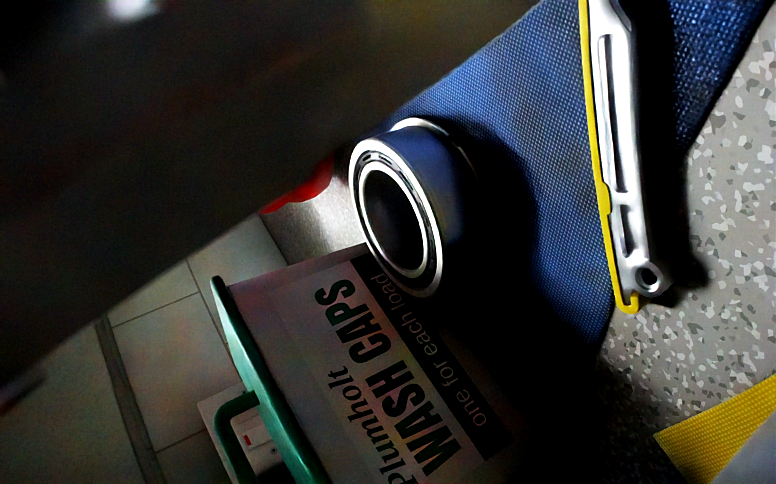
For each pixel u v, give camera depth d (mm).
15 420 412
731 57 108
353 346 250
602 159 144
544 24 152
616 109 136
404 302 273
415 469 219
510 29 165
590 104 138
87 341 478
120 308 501
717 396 148
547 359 221
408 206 268
